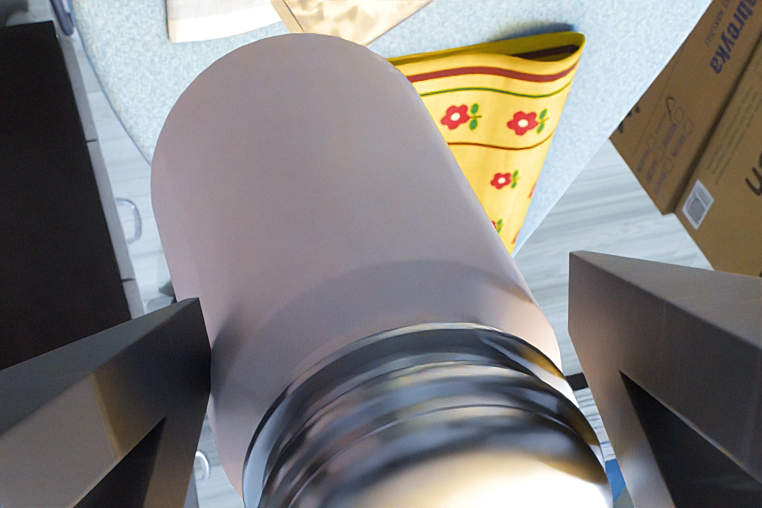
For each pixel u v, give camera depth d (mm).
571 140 566
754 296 70
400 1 289
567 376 2724
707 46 1349
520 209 580
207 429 2375
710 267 2432
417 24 457
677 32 515
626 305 82
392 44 463
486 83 494
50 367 81
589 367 97
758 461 60
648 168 1554
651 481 82
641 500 86
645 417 83
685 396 71
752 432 60
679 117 1447
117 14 404
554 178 593
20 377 79
